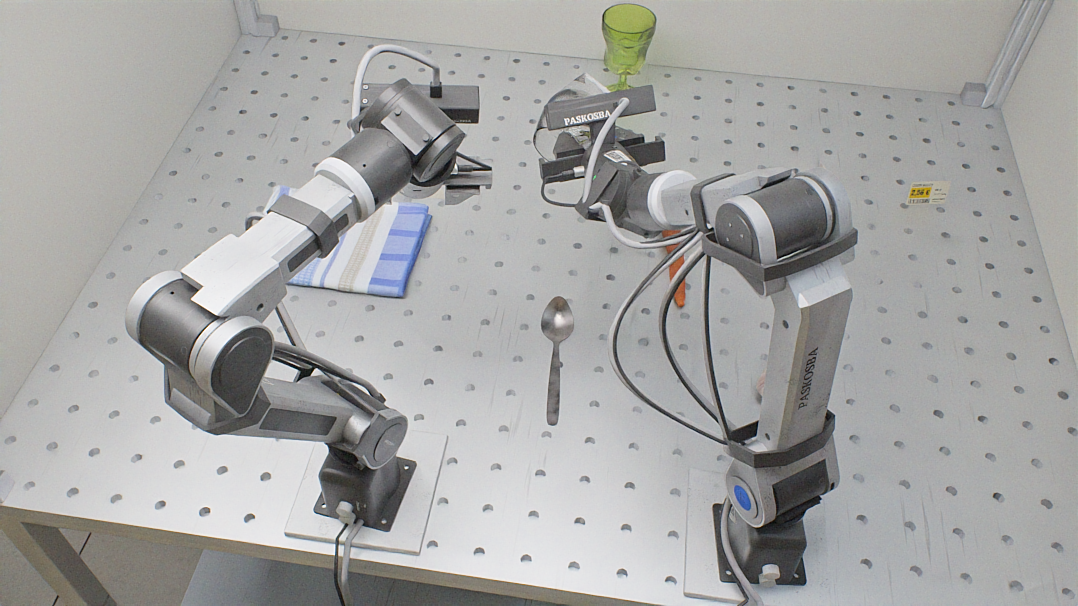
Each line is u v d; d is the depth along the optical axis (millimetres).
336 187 741
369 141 755
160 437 1092
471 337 1194
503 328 1205
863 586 980
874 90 1546
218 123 1474
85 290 1241
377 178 747
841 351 1185
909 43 1485
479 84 1547
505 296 1241
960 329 1210
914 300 1243
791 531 916
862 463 1077
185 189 1373
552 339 1189
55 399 1126
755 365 1169
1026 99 1420
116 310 1219
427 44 1622
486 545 1006
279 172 1399
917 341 1197
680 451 1089
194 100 1490
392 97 779
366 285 1233
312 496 1033
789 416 817
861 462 1078
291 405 794
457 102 926
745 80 1561
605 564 993
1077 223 1214
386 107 779
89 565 1938
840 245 748
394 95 780
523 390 1141
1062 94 1302
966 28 1452
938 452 1088
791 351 771
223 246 698
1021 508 1042
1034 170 1361
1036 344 1195
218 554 1711
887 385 1151
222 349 651
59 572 1190
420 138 772
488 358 1172
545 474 1067
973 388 1149
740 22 1503
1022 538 1018
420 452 1072
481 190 1377
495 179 1393
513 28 1576
